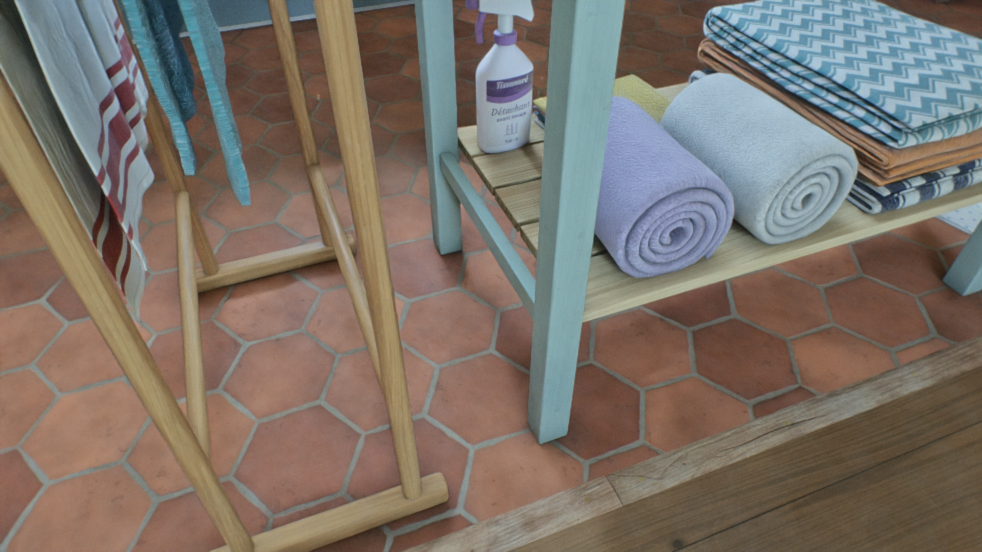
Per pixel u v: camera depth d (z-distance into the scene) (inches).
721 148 33.90
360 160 19.15
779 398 38.47
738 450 35.78
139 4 16.65
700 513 33.17
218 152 59.20
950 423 37.10
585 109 22.61
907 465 35.13
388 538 32.30
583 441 36.37
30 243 49.65
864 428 36.89
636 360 40.70
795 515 33.06
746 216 33.05
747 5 43.23
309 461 35.54
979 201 37.87
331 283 46.12
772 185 31.34
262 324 43.20
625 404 38.22
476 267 47.29
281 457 35.73
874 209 35.55
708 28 43.89
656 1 86.64
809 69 37.28
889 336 42.06
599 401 38.39
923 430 36.77
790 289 45.38
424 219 51.58
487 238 36.91
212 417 37.72
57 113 21.21
